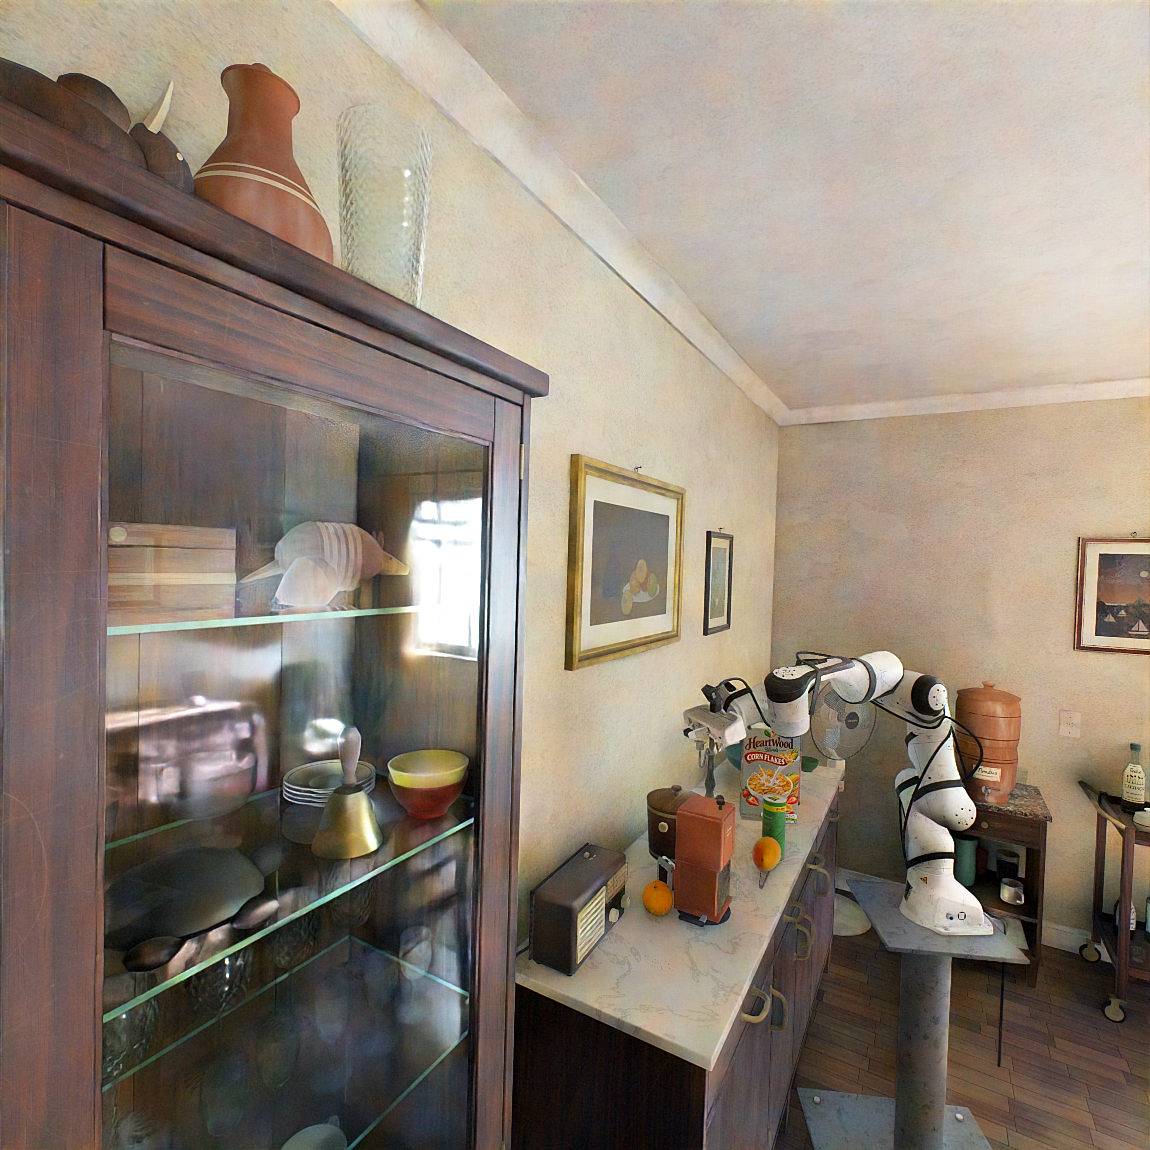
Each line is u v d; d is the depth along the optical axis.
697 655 2.412
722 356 2.450
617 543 1.742
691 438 2.263
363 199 0.959
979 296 1.923
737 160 1.310
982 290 1.881
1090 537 2.771
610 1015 1.174
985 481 2.989
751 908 1.549
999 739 2.595
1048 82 1.078
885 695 1.635
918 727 1.678
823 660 1.558
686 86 1.111
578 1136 1.227
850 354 2.478
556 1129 1.253
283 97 0.613
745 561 2.972
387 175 0.998
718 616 2.603
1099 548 2.766
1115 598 2.740
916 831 1.712
